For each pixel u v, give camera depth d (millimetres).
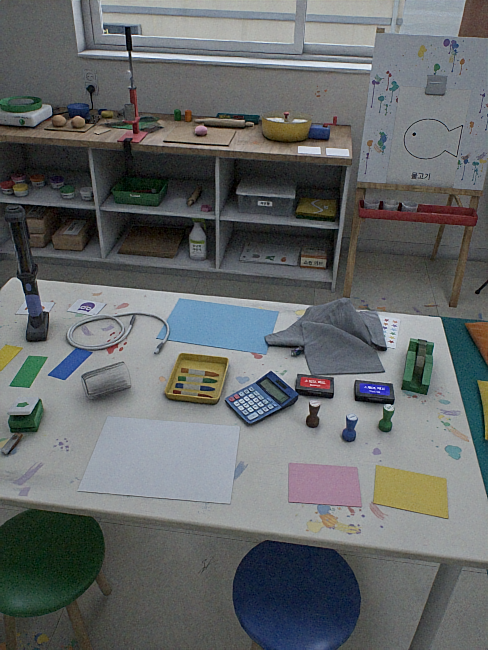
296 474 1166
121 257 3019
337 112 2913
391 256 3278
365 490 1138
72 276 2999
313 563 1306
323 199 2922
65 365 1434
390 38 2423
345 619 1201
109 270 3061
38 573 1269
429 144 2559
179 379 1392
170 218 3349
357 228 2750
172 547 1704
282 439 1247
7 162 3075
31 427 1245
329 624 1192
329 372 1433
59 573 1270
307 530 1058
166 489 1126
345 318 1531
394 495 1128
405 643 1491
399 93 2497
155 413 1303
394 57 2448
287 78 2855
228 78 2893
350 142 2690
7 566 1281
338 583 1267
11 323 1581
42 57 2957
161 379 1401
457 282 2788
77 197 2940
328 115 2927
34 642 1469
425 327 1617
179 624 1516
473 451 1232
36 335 1504
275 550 1331
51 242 3140
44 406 1313
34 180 3003
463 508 1109
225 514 1083
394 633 1511
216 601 1571
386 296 2915
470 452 1230
